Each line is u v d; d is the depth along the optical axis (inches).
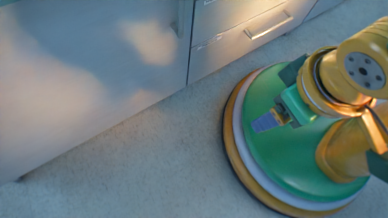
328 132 26.35
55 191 28.43
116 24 15.84
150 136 32.25
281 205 26.21
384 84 7.52
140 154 31.05
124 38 17.39
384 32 7.80
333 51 10.17
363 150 19.45
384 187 30.77
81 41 15.30
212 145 32.14
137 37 18.13
